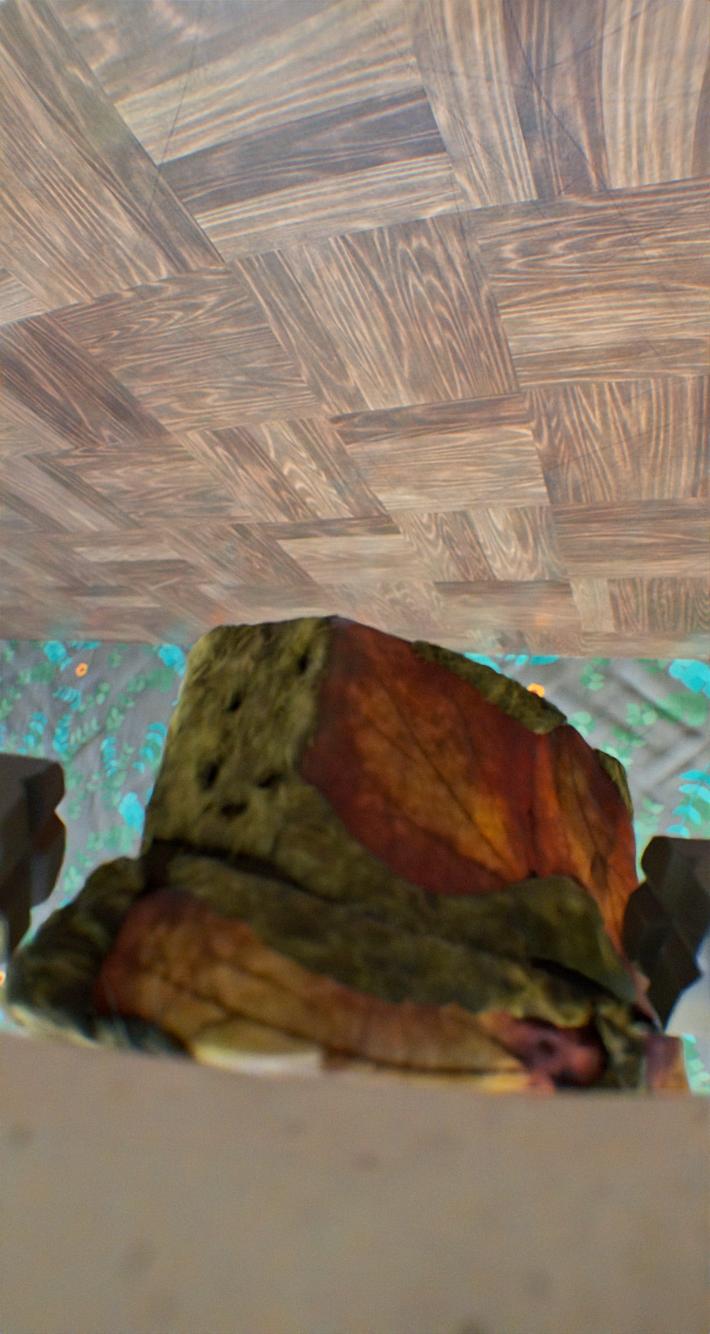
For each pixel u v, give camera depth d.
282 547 0.487
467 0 0.163
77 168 0.222
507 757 0.098
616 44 0.166
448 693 0.097
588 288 0.242
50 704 0.819
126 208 0.238
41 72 0.195
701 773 0.534
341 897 0.072
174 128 0.204
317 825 0.075
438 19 0.166
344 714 0.086
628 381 0.283
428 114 0.189
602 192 0.203
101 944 0.069
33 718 0.823
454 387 0.305
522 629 0.558
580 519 0.390
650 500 0.361
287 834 0.074
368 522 0.432
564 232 0.221
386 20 0.168
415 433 0.341
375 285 0.259
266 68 0.183
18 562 0.606
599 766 0.110
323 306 0.273
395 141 0.200
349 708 0.087
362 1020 0.063
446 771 0.091
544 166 0.199
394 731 0.089
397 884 0.077
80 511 0.488
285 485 0.407
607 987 0.086
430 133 0.195
